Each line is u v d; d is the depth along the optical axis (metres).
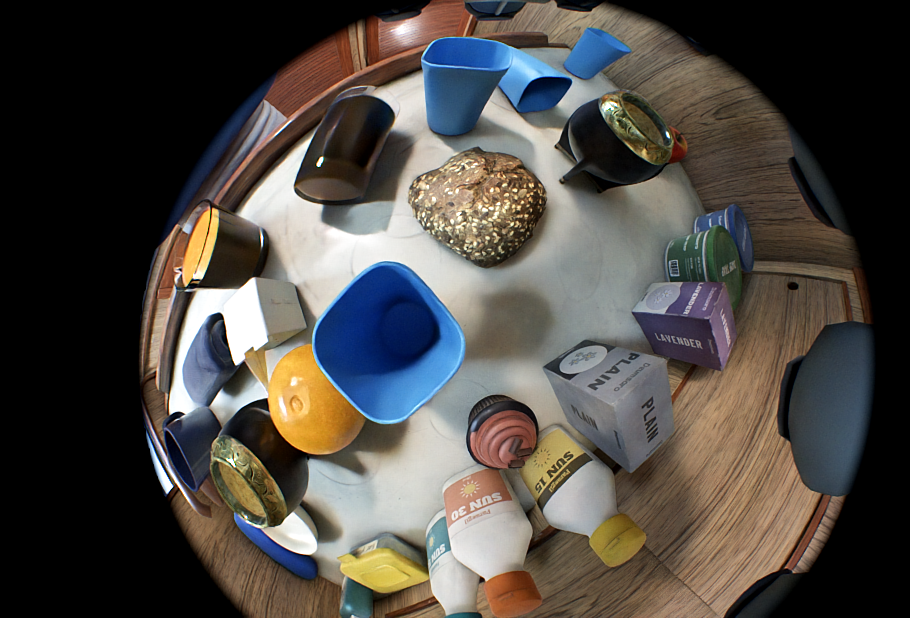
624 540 0.110
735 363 0.205
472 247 0.170
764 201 0.154
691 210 0.266
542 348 0.231
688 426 0.210
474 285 0.200
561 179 0.194
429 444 0.216
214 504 0.099
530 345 0.226
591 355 0.203
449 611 0.120
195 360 0.072
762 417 0.140
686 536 0.129
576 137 0.133
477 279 0.200
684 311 0.187
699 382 0.235
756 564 0.054
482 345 0.213
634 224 0.236
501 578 0.110
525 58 0.103
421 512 0.228
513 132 0.175
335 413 0.119
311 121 0.094
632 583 0.131
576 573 0.175
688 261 0.216
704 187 0.245
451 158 0.158
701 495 0.147
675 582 0.105
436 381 0.114
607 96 0.092
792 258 0.163
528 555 0.227
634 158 0.121
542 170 0.194
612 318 0.249
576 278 0.227
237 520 0.113
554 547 0.218
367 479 0.203
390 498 0.214
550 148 0.190
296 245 0.142
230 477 0.076
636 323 0.261
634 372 0.152
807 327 0.122
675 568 0.112
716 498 0.133
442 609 0.202
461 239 0.165
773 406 0.134
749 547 0.073
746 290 0.245
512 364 0.225
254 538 0.122
